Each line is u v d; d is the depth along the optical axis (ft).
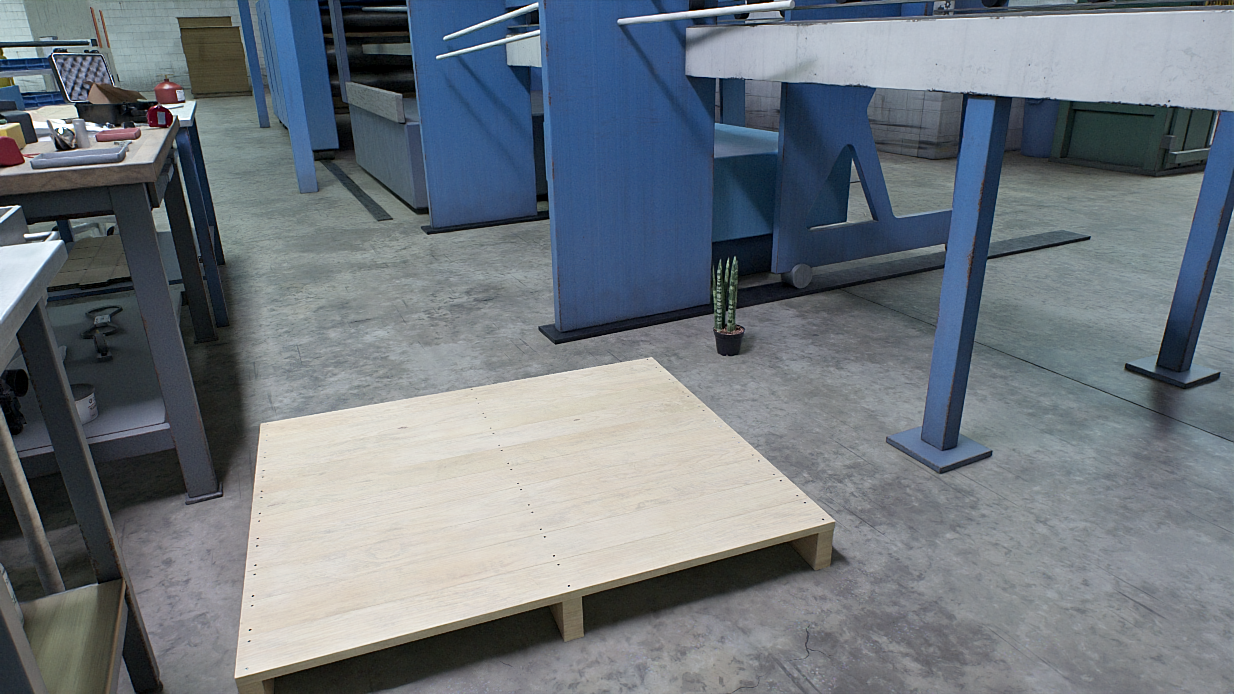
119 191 5.657
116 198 5.663
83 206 5.608
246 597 4.870
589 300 10.046
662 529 5.437
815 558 5.550
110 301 9.602
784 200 10.934
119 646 4.044
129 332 8.526
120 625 4.150
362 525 5.572
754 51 8.292
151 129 7.835
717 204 10.935
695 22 9.429
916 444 7.102
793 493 5.816
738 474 6.087
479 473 6.202
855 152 11.228
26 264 3.457
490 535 5.422
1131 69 4.891
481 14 14.822
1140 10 4.807
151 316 6.019
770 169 11.137
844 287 11.668
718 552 5.183
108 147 6.474
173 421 6.343
